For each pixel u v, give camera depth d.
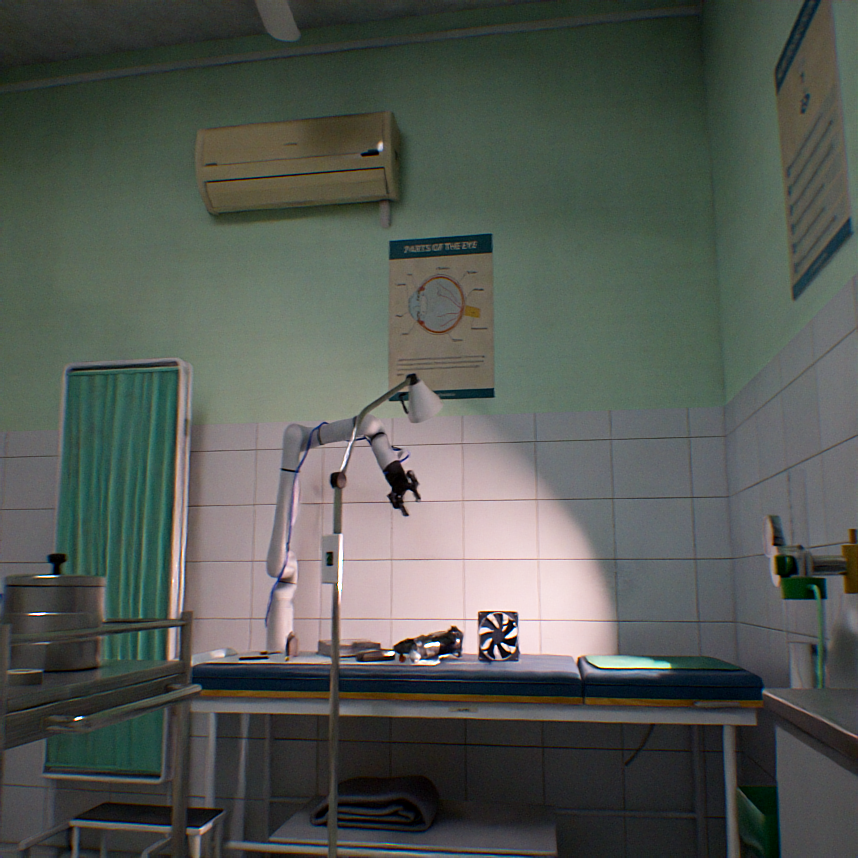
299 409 3.372
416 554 3.203
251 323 3.462
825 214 1.927
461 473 3.219
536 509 3.151
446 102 3.459
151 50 3.740
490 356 3.265
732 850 2.288
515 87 3.416
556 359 3.223
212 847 2.539
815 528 2.074
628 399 3.154
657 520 3.071
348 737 3.146
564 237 3.289
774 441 2.430
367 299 3.391
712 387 3.108
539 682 2.424
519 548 3.140
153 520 3.125
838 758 0.689
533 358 3.239
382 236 3.420
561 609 3.082
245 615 3.283
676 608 3.015
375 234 3.427
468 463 3.220
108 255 3.623
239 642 3.271
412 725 3.112
